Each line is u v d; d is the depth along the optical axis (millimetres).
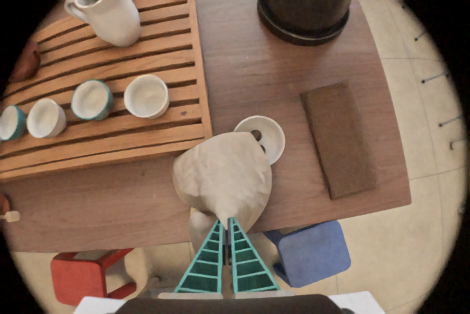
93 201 352
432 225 838
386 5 936
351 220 848
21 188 356
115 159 307
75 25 327
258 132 335
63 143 353
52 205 352
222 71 368
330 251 637
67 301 632
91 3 257
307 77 365
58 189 355
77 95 283
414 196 851
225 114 361
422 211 845
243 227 216
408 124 879
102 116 285
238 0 381
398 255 831
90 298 59
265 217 346
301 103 361
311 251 638
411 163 864
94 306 56
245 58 370
